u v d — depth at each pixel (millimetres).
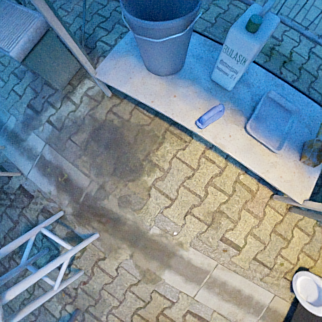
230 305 640
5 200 727
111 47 817
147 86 559
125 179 719
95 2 872
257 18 289
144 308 650
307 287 562
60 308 653
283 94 542
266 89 546
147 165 724
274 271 648
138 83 562
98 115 764
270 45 790
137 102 767
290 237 664
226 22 816
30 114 789
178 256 679
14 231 706
